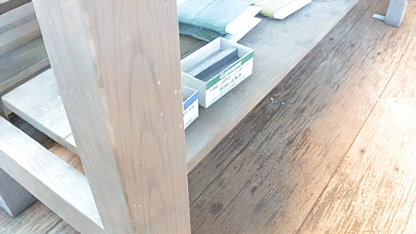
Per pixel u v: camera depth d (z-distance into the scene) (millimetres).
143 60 233
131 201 284
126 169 263
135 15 212
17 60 756
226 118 511
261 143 812
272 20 722
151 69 242
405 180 722
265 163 769
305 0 765
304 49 643
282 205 690
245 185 727
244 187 724
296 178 737
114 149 245
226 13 660
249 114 883
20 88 574
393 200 688
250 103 538
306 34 679
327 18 727
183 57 627
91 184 307
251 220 668
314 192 710
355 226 649
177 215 360
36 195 517
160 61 247
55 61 229
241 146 806
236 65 541
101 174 281
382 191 705
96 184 300
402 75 992
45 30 216
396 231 637
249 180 736
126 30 211
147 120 261
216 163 771
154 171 294
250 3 686
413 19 1244
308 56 1067
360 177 733
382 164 756
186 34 671
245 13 675
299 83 971
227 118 511
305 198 700
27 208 692
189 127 499
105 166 268
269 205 691
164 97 266
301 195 705
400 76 989
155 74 248
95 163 277
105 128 236
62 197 441
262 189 719
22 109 535
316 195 704
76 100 240
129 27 212
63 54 218
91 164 283
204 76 539
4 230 655
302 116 875
